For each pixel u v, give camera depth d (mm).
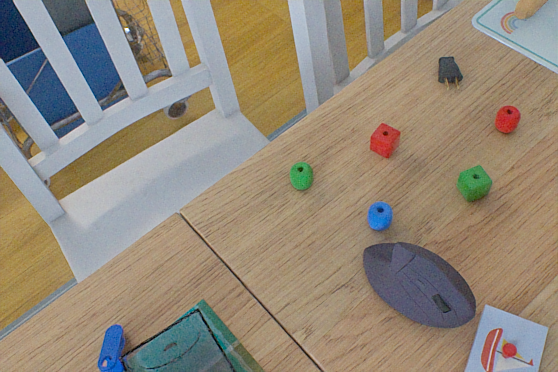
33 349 571
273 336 557
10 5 1525
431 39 755
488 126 670
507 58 725
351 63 1780
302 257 600
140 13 2000
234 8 1970
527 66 715
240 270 598
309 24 802
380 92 714
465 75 716
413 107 696
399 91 712
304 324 561
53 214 1000
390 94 710
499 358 519
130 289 598
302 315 566
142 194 1022
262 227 624
